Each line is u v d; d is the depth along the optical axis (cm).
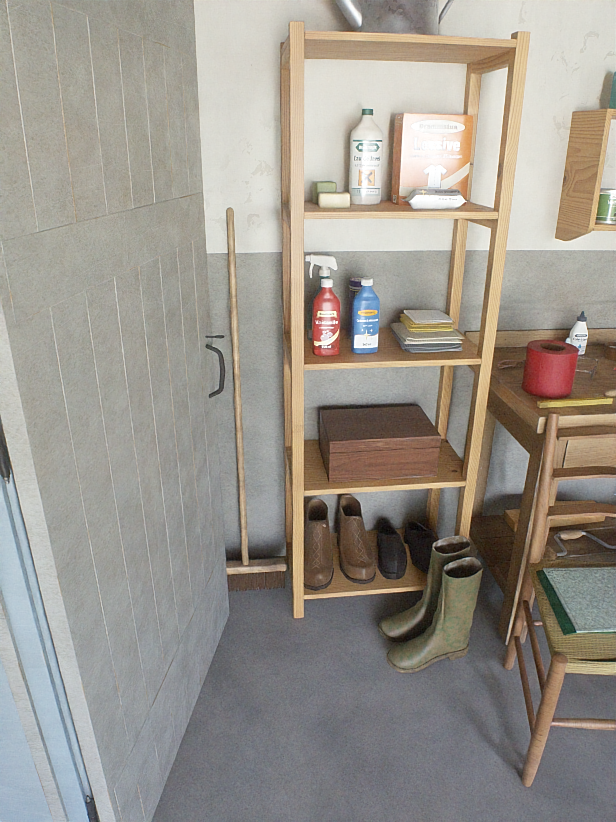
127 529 120.7
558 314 212.7
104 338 106.1
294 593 204.3
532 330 211.9
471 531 228.8
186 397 151.4
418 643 189.7
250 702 176.2
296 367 171.7
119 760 122.0
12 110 75.8
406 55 162.4
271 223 189.2
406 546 230.4
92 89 95.2
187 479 156.1
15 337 80.5
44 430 89.0
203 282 158.7
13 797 116.9
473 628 204.1
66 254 91.4
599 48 178.6
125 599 121.5
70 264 92.8
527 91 181.6
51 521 92.3
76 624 101.7
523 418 167.9
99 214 101.0
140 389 123.1
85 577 104.2
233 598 217.7
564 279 207.6
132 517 122.9
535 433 171.5
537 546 164.5
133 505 123.0
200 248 154.4
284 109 172.2
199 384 161.1
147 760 137.9
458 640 188.4
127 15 104.2
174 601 151.4
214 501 182.3
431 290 203.9
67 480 96.5
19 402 82.7
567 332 213.4
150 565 134.2
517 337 212.0
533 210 196.7
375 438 188.7
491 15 171.9
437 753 160.7
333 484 192.0
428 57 165.3
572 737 164.3
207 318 164.2
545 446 158.1
